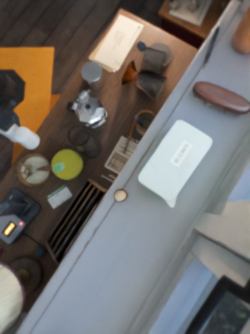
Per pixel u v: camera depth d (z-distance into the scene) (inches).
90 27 76.85
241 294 9.15
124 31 41.63
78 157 35.81
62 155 35.86
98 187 33.26
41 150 39.83
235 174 23.44
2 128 28.62
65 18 77.69
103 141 39.54
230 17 27.76
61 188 38.84
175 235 24.95
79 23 77.21
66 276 25.04
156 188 23.24
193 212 25.16
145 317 22.44
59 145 39.80
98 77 37.75
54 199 38.67
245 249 12.15
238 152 24.27
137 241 25.05
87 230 25.44
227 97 24.77
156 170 23.46
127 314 24.21
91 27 76.84
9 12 79.07
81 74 38.00
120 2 77.52
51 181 39.09
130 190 25.75
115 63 40.94
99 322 24.23
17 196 38.14
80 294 24.66
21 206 35.19
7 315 25.29
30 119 45.26
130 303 24.33
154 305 22.54
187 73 27.12
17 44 77.32
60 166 35.53
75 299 24.62
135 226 25.25
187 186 25.53
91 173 38.95
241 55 27.10
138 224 25.27
